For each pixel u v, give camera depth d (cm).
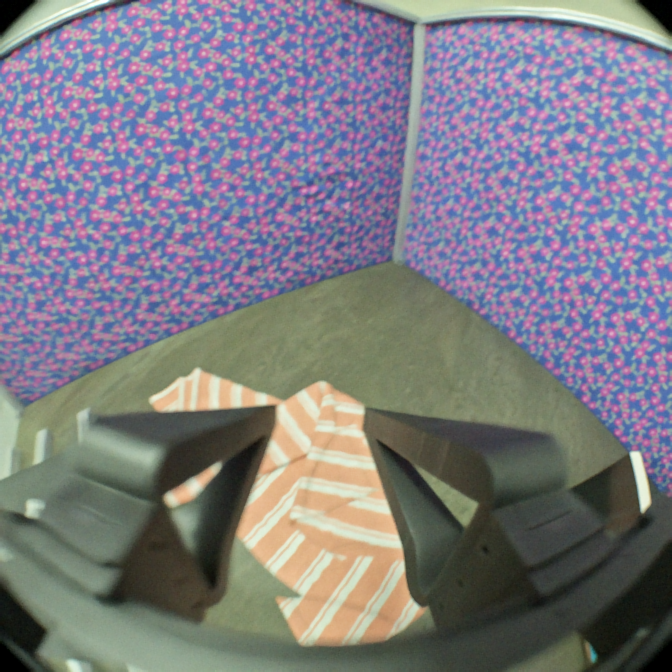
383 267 78.8
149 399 43.1
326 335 56.7
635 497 11.3
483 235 52.9
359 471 35.1
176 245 44.7
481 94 34.4
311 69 34.0
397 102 46.9
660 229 17.9
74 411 38.3
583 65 13.8
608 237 27.9
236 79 29.6
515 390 45.8
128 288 43.1
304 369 49.9
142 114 25.3
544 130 28.7
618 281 28.9
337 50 32.5
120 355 49.8
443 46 32.3
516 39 19.7
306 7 22.8
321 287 70.1
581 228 32.2
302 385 47.3
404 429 6.7
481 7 27.0
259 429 8.1
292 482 34.3
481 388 46.5
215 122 33.6
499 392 45.6
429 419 7.1
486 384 47.2
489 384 47.1
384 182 61.7
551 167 31.8
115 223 34.4
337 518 30.1
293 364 50.8
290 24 24.9
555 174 31.8
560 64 17.2
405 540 5.7
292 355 52.5
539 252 42.3
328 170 52.1
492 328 59.4
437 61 36.3
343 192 57.9
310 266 67.2
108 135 24.0
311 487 32.7
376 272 76.4
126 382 45.4
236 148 39.1
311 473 34.1
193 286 52.3
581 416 39.6
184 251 46.4
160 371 48.2
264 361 51.2
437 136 49.7
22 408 34.6
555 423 39.4
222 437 5.3
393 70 40.1
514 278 50.1
